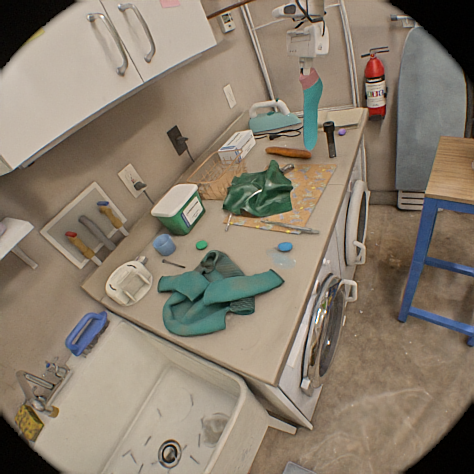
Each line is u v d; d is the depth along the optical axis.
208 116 1.222
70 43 0.412
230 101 1.342
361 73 1.319
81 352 0.724
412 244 1.553
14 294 0.644
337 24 1.182
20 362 0.661
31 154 0.400
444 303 1.232
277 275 0.609
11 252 0.630
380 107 1.311
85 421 0.701
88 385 0.712
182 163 1.122
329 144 0.889
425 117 1.209
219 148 1.254
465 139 0.804
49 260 0.719
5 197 0.603
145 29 0.496
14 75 0.346
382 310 1.347
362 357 1.221
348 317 1.394
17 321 0.653
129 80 0.532
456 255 1.380
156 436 0.784
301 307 0.561
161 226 1.011
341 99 1.485
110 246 0.837
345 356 1.257
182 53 0.643
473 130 1.343
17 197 0.628
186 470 0.681
